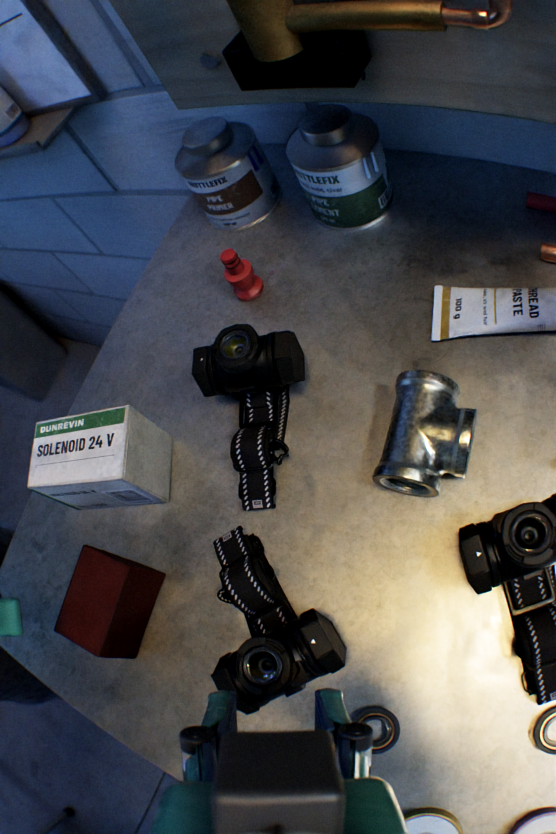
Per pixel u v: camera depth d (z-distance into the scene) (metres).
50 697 1.133
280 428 0.422
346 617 0.350
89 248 1.060
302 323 0.455
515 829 0.239
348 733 0.185
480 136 0.434
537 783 0.255
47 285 1.406
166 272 0.540
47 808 1.216
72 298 1.428
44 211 0.963
